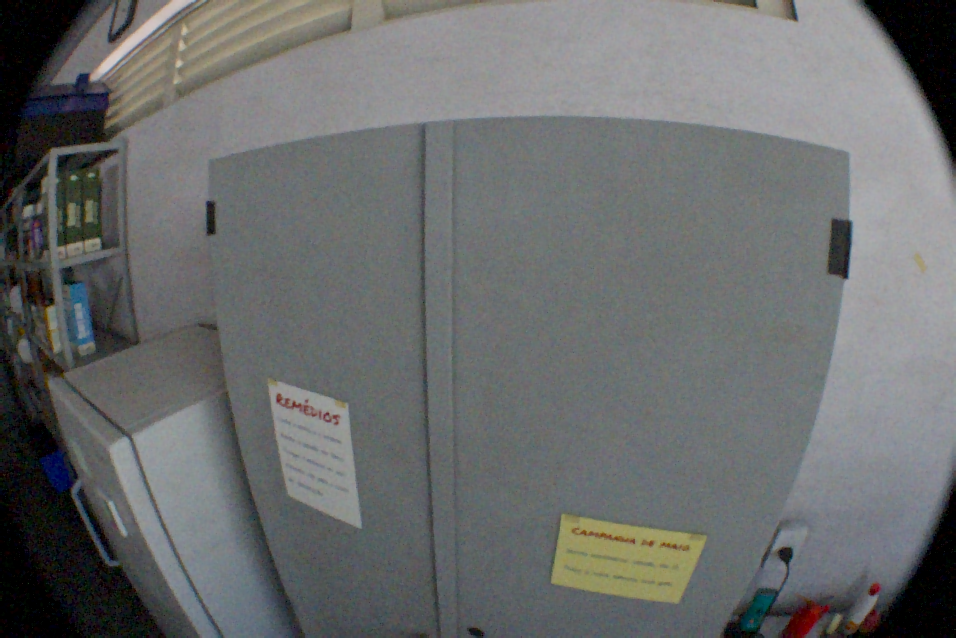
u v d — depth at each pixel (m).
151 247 1.395
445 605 0.599
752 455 0.383
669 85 0.675
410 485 0.560
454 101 0.837
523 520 0.507
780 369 0.356
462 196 0.439
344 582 0.694
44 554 1.446
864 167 0.551
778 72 0.578
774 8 0.547
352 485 0.603
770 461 0.376
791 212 0.320
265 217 0.549
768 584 0.803
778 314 0.347
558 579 0.509
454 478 0.529
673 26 0.635
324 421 0.590
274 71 0.987
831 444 0.691
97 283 1.735
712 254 0.361
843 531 0.699
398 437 0.546
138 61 1.312
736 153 0.329
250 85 1.029
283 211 0.534
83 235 1.344
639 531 0.450
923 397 0.569
